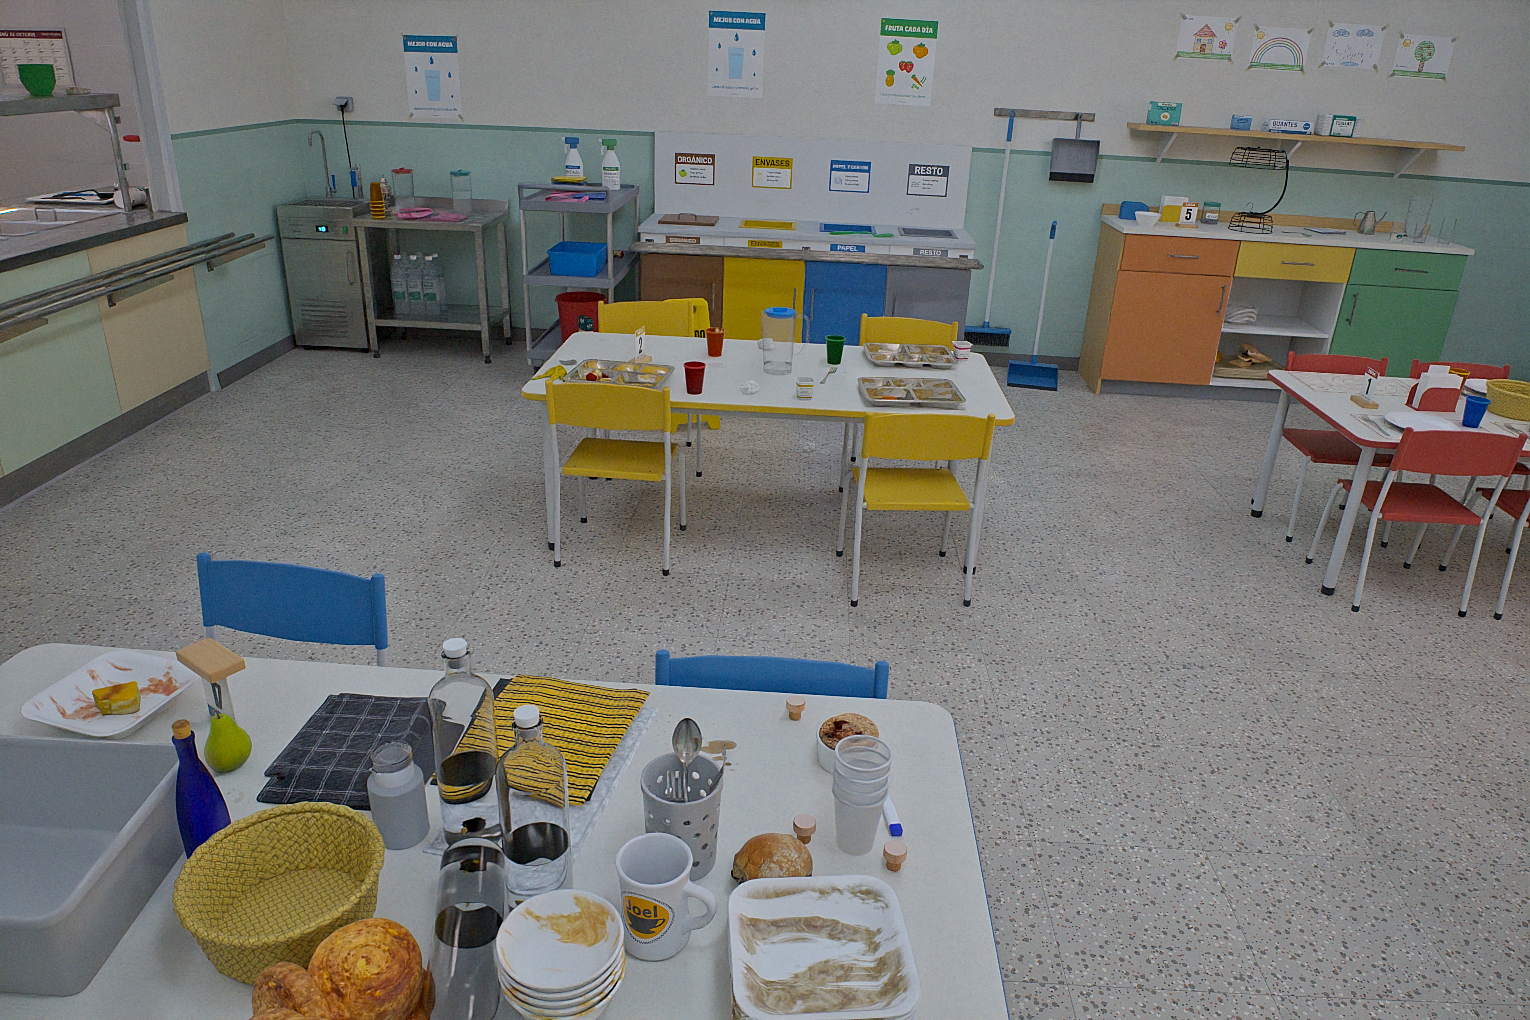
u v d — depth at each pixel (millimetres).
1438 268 5127
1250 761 2602
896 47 5277
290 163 5533
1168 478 4413
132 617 3011
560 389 3182
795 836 1382
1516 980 1971
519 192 4803
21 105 3804
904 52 5285
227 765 1427
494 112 5505
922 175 5493
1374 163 5385
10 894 1212
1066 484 4298
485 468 4194
